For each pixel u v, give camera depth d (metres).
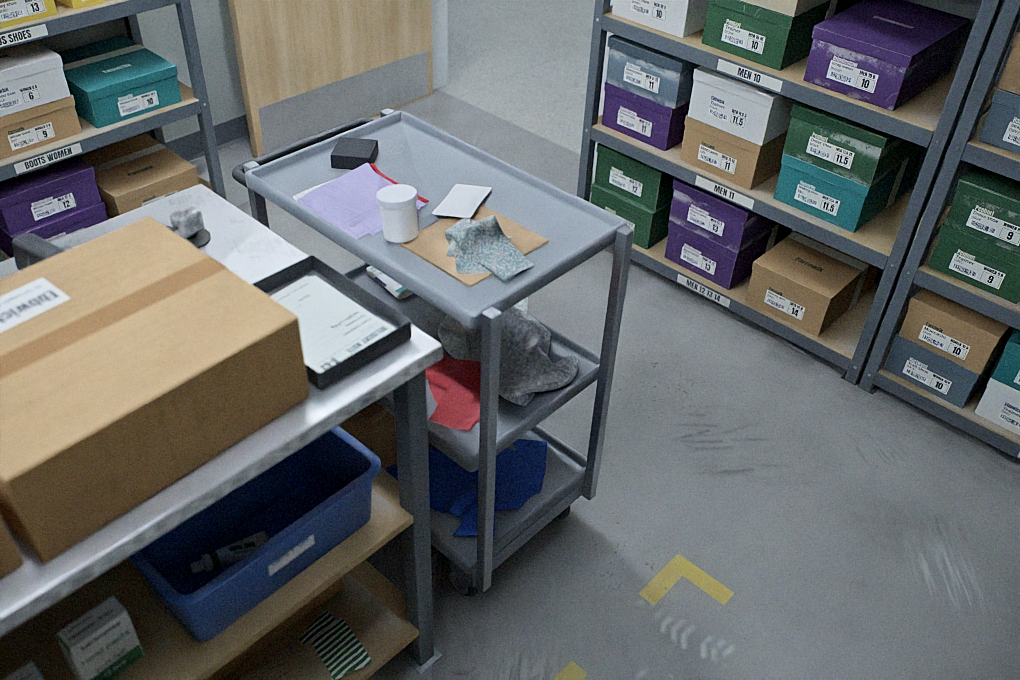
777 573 2.178
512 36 4.709
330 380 1.328
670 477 2.402
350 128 2.092
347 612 1.892
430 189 1.838
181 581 1.510
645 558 2.198
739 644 2.027
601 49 2.816
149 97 2.907
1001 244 2.253
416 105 4.048
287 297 1.480
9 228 2.779
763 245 2.958
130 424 1.082
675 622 2.064
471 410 1.847
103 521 1.118
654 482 2.386
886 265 2.463
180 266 1.296
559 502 2.107
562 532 2.249
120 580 1.511
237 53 3.347
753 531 2.273
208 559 1.512
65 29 2.593
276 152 1.974
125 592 1.493
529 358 1.920
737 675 1.968
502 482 2.127
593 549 2.213
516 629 2.035
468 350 1.958
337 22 3.563
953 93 2.142
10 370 1.116
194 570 1.503
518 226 1.736
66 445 1.026
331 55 3.616
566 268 1.638
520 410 1.858
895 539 2.271
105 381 1.108
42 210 2.828
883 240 2.506
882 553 2.236
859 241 2.498
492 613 2.064
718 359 2.780
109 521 1.125
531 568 2.163
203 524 1.529
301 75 3.557
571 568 2.167
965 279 2.360
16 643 1.416
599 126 2.974
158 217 1.666
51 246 1.469
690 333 2.873
